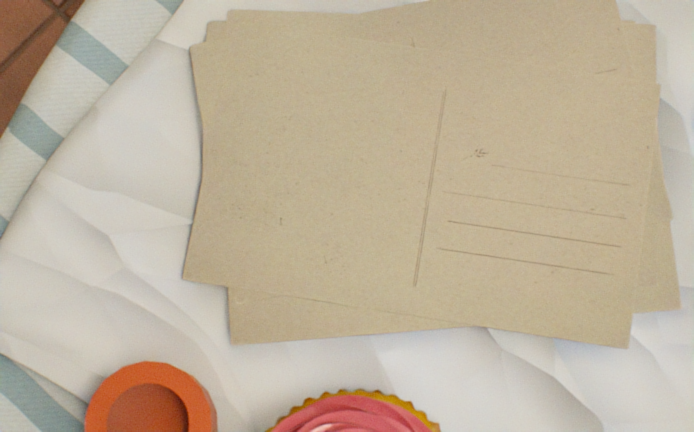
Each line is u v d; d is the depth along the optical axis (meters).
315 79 0.558
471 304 0.536
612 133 0.551
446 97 0.556
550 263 0.539
